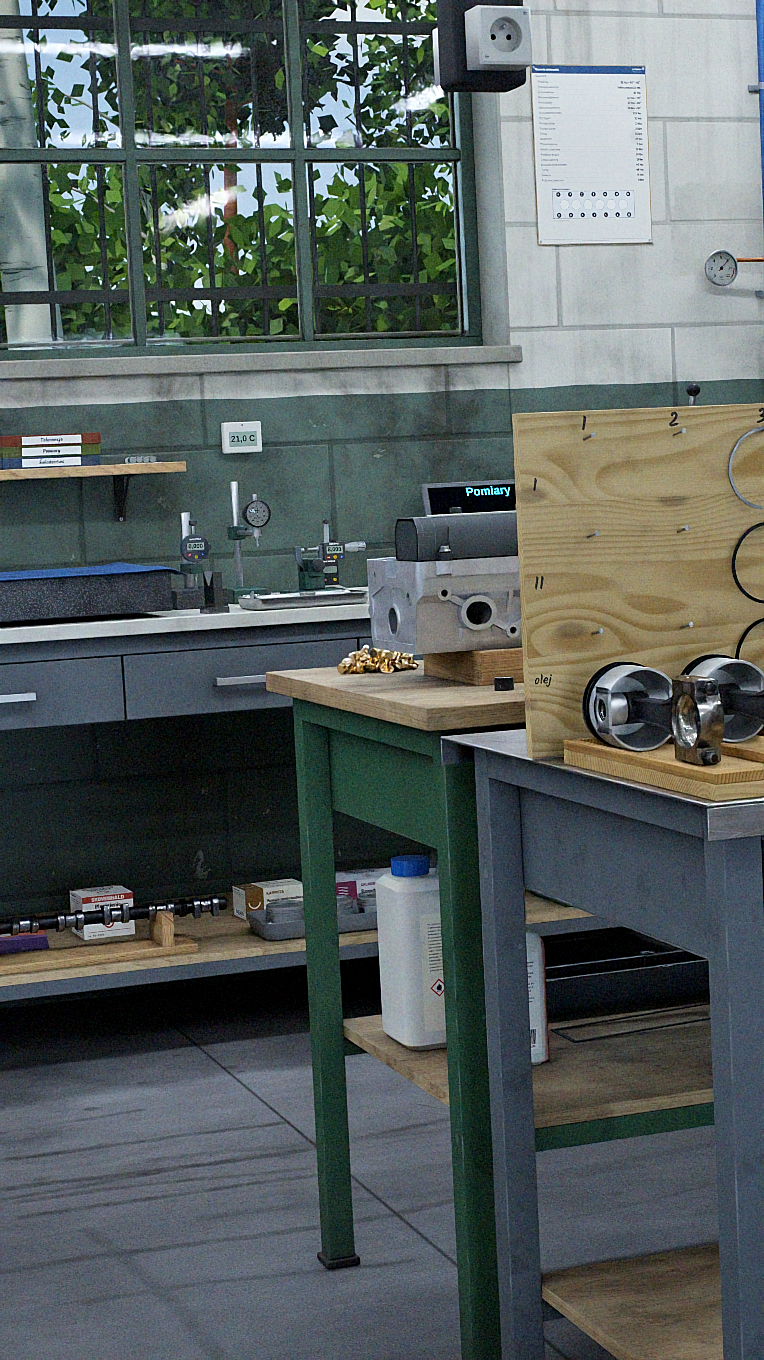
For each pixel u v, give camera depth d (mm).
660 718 2318
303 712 3334
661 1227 3528
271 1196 3776
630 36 5598
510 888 2688
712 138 5687
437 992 3215
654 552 2483
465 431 5526
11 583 4489
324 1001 3387
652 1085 2986
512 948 2694
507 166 5516
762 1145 2158
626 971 3421
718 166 5698
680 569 2495
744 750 2260
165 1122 4246
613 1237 3493
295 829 5452
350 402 5426
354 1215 3657
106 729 5286
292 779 5441
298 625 4676
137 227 5393
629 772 2265
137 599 4573
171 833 5353
